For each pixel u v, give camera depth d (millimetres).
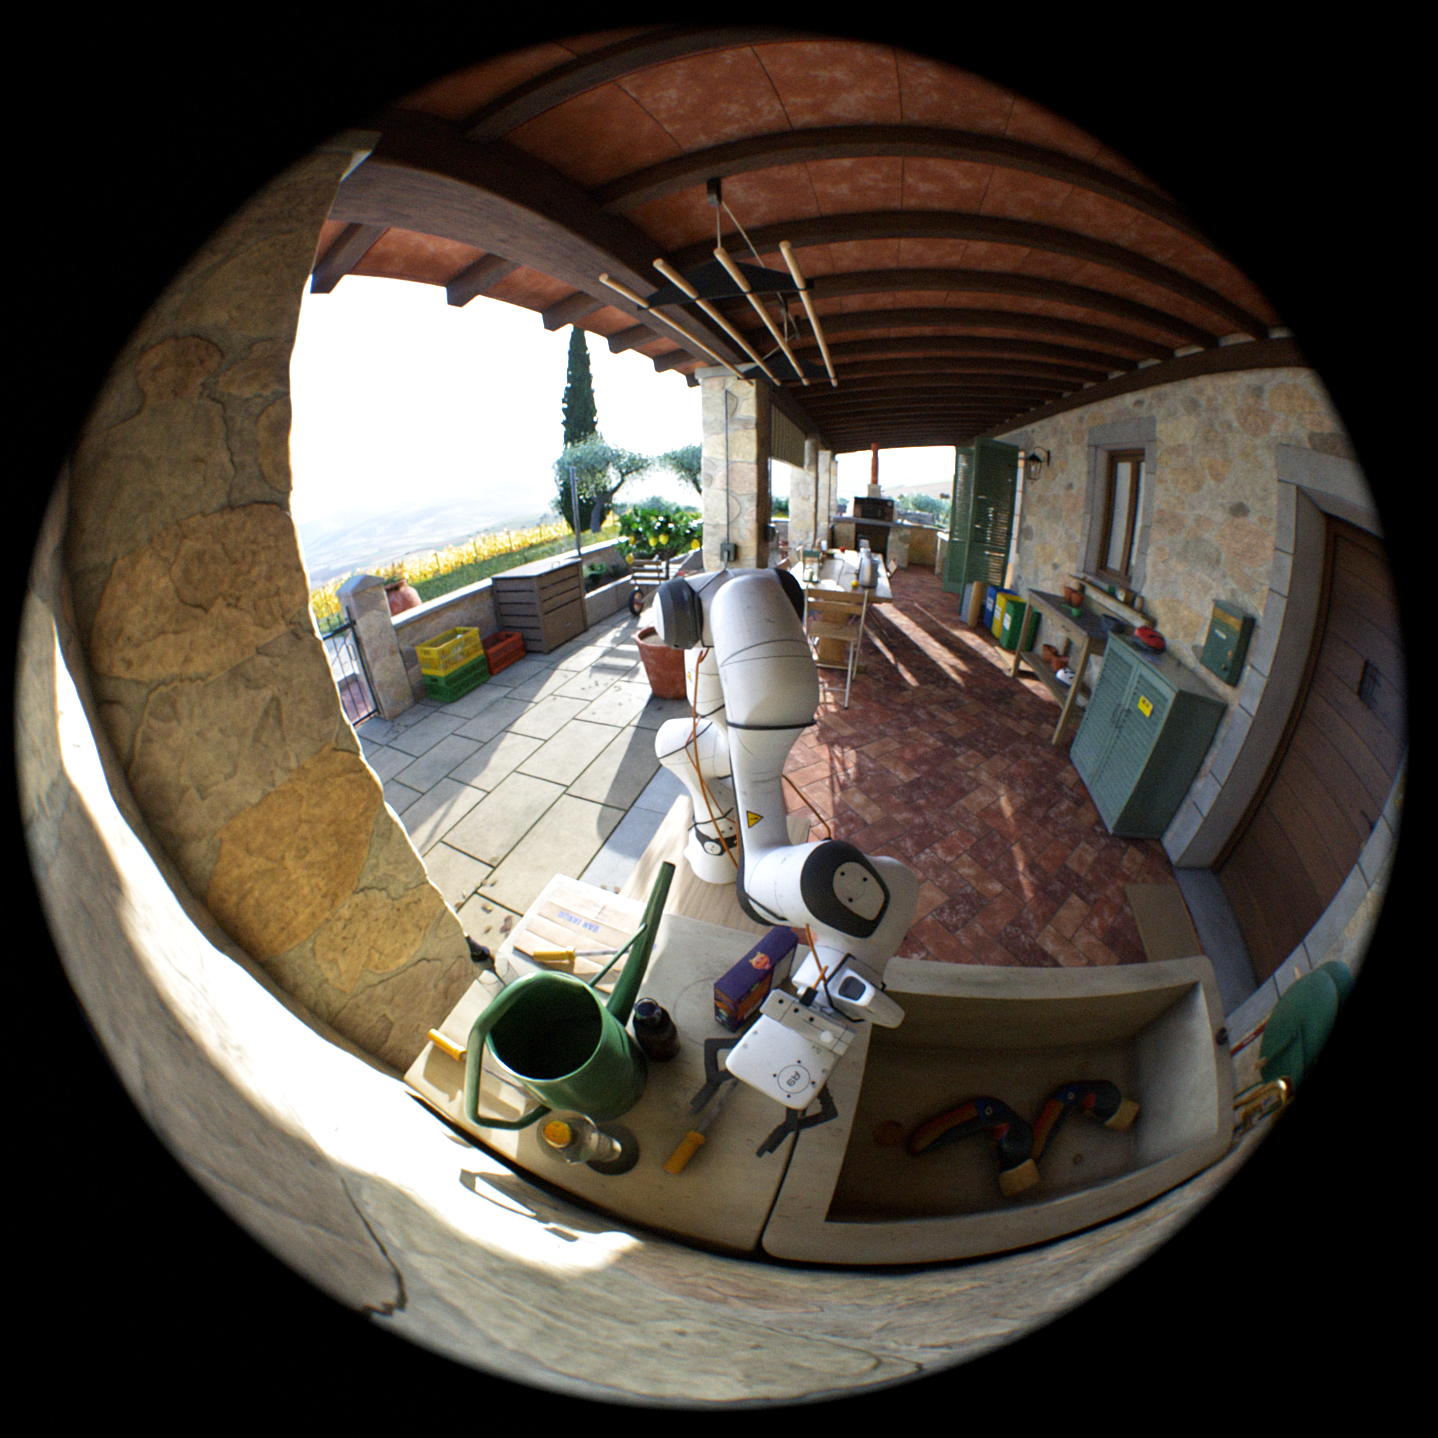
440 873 1721
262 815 323
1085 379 1823
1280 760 772
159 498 117
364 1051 408
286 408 237
